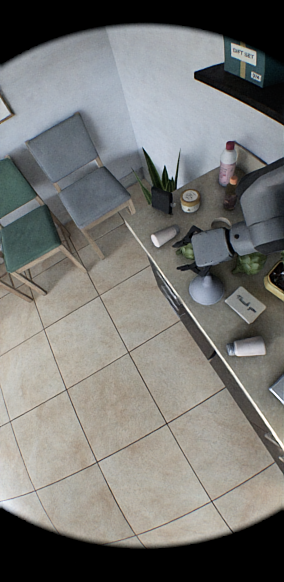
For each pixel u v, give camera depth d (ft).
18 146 5.008
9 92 4.018
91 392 5.229
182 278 2.713
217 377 4.847
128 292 6.069
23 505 4.389
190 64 2.785
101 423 4.913
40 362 5.763
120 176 7.177
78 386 5.340
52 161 5.169
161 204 3.043
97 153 5.603
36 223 5.538
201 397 4.752
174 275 2.749
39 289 6.213
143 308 5.806
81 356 5.621
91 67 4.391
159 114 4.405
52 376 5.556
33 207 6.499
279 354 2.183
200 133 3.637
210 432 4.447
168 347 5.303
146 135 5.585
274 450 3.176
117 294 6.109
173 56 2.940
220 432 4.409
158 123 4.673
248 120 2.606
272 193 1.403
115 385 5.192
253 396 2.085
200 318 2.484
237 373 2.197
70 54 3.967
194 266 2.192
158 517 3.945
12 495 4.520
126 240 6.762
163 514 3.956
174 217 3.093
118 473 4.436
